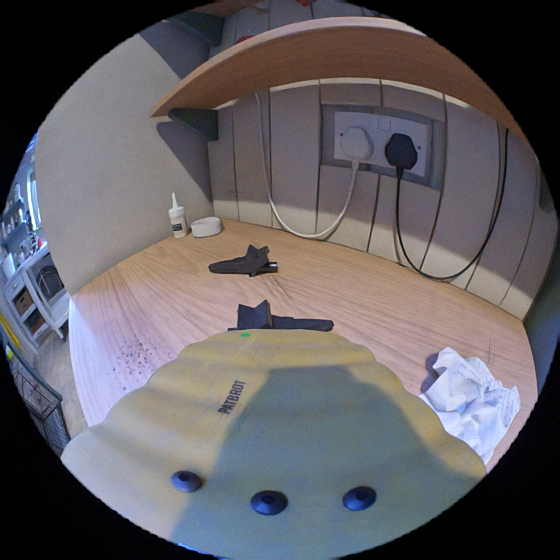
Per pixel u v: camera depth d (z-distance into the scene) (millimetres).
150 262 280
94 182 188
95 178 186
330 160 258
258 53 88
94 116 103
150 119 218
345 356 73
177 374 54
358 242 291
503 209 102
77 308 172
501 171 77
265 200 356
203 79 131
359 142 193
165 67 143
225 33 118
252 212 391
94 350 124
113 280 236
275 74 146
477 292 183
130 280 235
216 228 355
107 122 140
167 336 157
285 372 62
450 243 193
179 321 174
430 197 184
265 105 237
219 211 451
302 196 307
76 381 84
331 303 196
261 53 89
